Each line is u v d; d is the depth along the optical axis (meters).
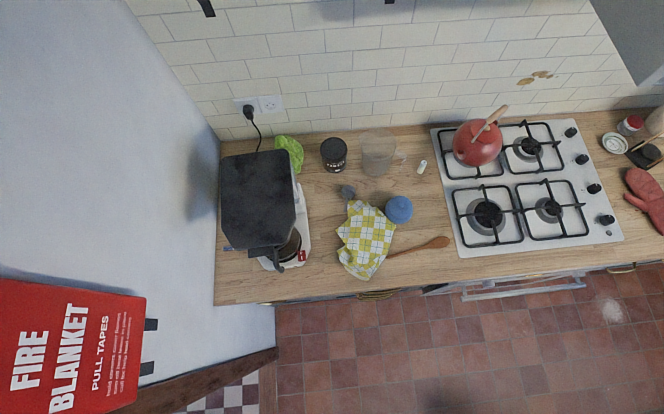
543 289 1.183
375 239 1.029
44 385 0.371
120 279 0.581
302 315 1.836
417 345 1.781
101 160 0.560
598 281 1.907
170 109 0.830
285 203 0.751
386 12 0.760
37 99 0.442
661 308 1.852
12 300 0.344
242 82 0.927
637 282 1.905
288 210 0.745
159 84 0.784
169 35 0.755
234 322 1.161
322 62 0.889
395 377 1.723
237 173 0.778
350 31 0.801
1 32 0.391
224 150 1.179
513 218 1.081
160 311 0.699
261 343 1.493
